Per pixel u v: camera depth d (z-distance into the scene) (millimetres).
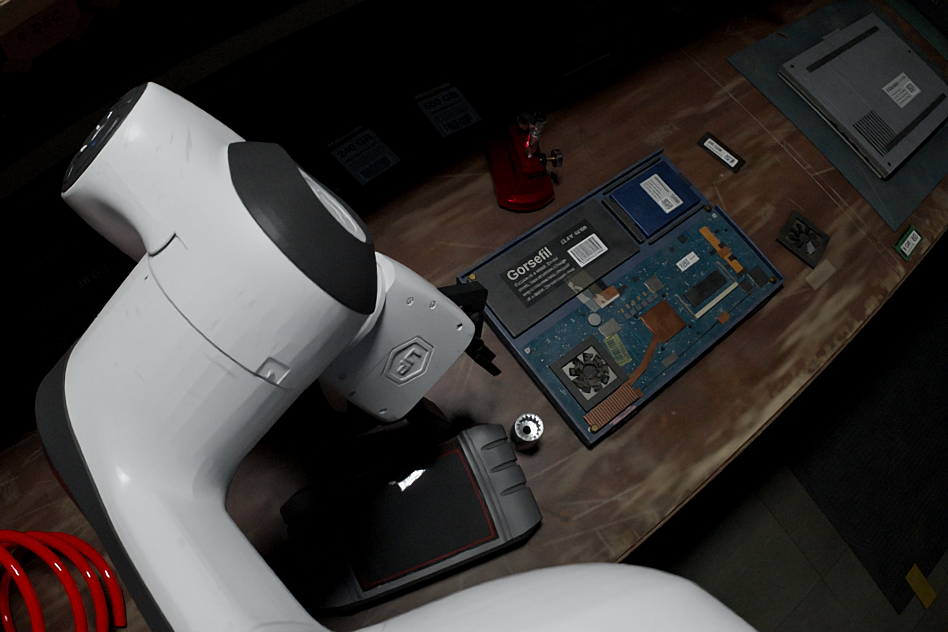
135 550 225
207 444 265
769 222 825
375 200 786
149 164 268
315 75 820
